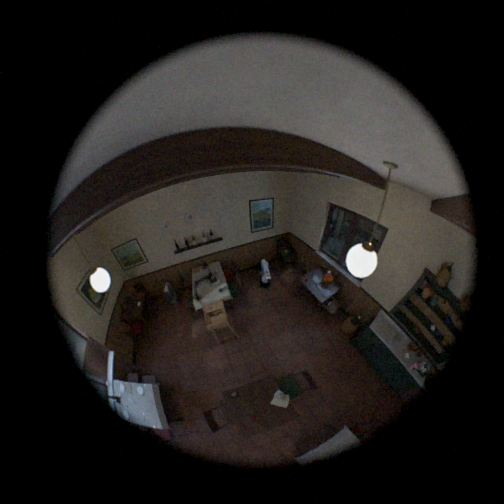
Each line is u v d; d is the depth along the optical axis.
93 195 0.142
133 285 2.331
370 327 1.376
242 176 2.485
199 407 0.889
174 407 0.710
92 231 1.072
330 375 1.406
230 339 2.240
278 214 3.467
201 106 0.137
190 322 2.483
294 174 2.922
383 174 0.743
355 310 2.181
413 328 0.753
